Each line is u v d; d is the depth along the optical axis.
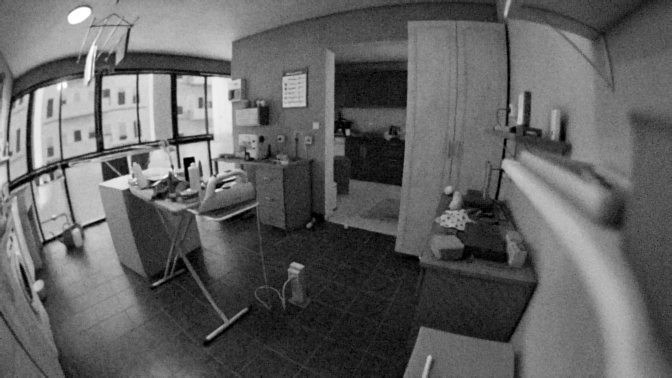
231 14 2.114
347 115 5.234
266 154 2.966
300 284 1.528
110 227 1.670
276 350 1.187
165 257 1.847
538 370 0.369
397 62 4.428
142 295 1.438
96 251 1.853
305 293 1.577
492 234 0.861
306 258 2.171
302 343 1.251
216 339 1.205
